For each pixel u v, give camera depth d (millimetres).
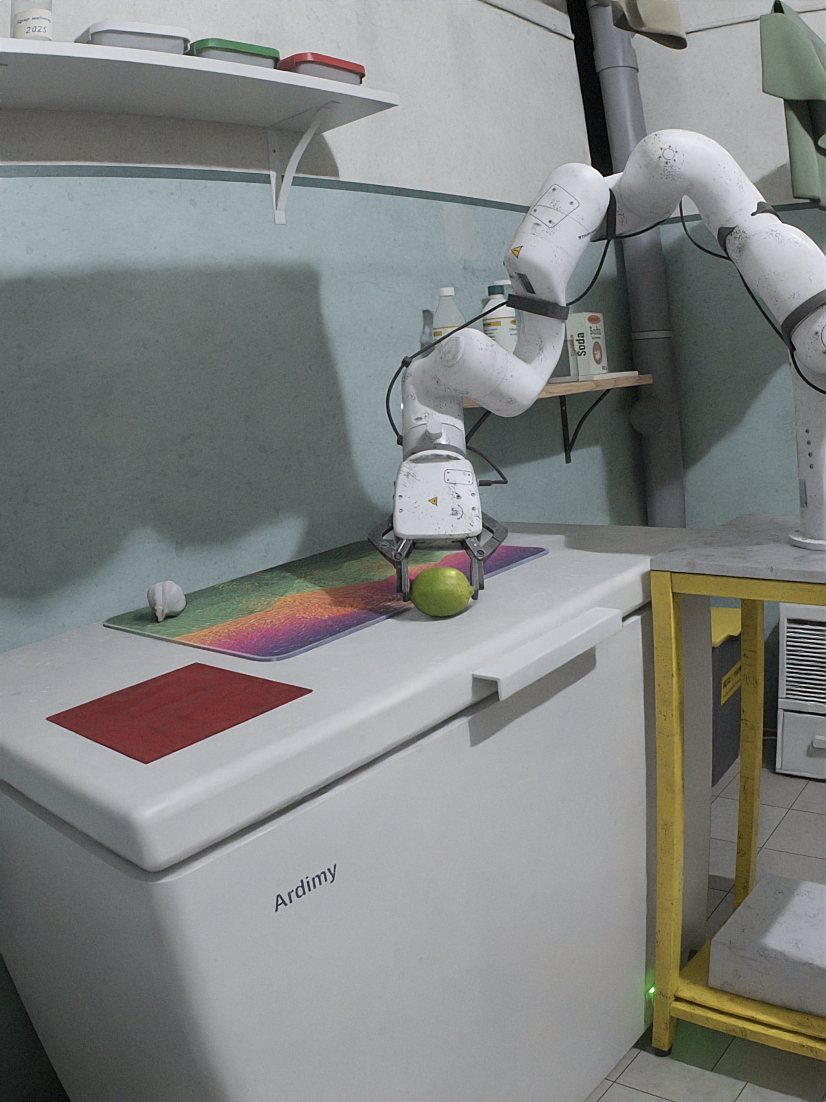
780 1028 1136
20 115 1060
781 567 990
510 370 1043
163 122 1254
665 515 2425
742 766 1402
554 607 988
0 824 799
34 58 890
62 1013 884
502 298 1748
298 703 769
